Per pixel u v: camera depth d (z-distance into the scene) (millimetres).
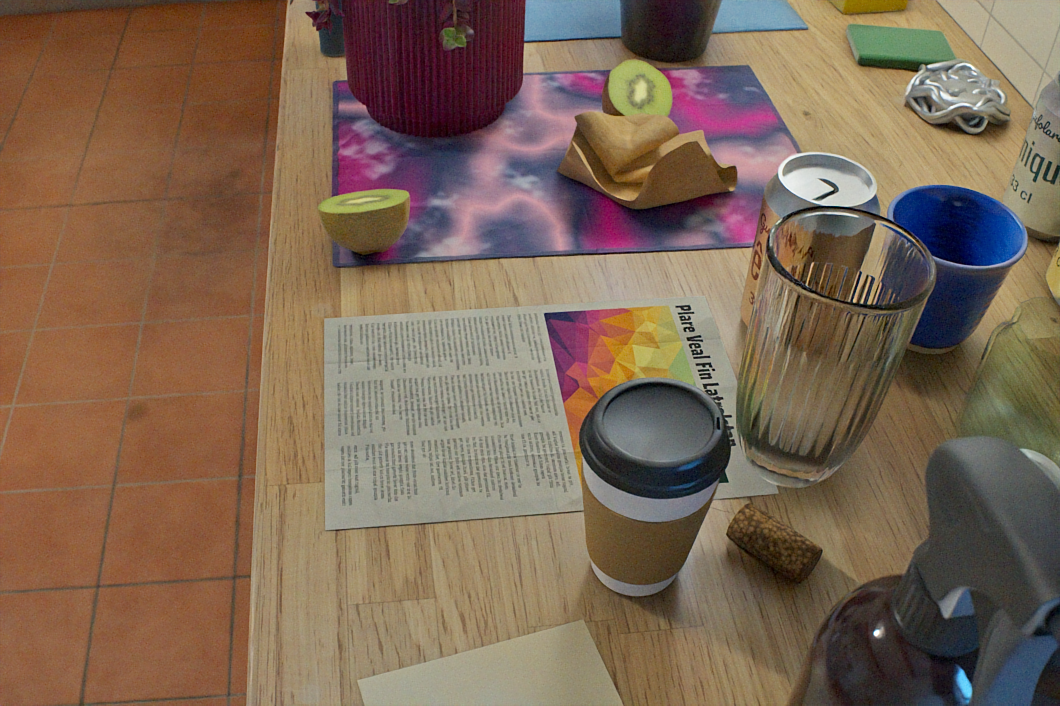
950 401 659
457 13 756
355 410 638
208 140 2497
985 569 303
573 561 566
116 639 1549
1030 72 923
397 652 524
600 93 906
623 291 724
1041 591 278
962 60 925
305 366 664
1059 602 278
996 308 725
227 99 2631
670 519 494
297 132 852
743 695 513
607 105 838
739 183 817
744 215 788
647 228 773
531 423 635
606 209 787
